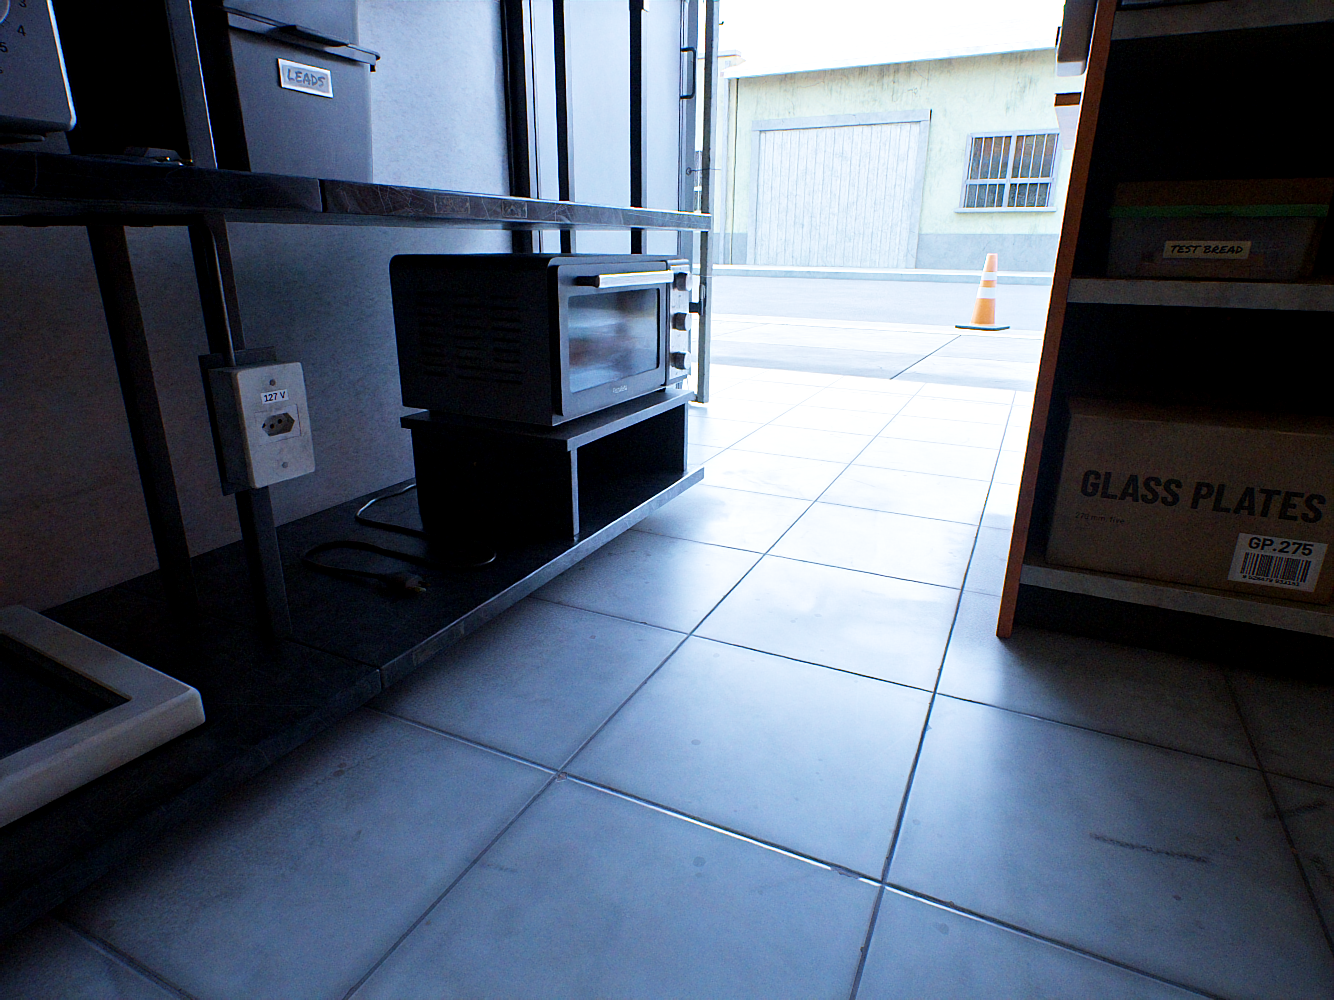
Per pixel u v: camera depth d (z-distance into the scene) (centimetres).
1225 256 85.3
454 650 99.9
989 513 153.1
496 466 119.8
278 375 75.7
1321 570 88.8
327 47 81.7
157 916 60.3
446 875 64.5
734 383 293.0
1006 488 169.1
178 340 105.3
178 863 65.4
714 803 73.1
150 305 101.3
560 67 144.9
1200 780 76.9
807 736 83.2
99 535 99.8
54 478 94.2
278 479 77.5
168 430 105.8
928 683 93.5
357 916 60.5
